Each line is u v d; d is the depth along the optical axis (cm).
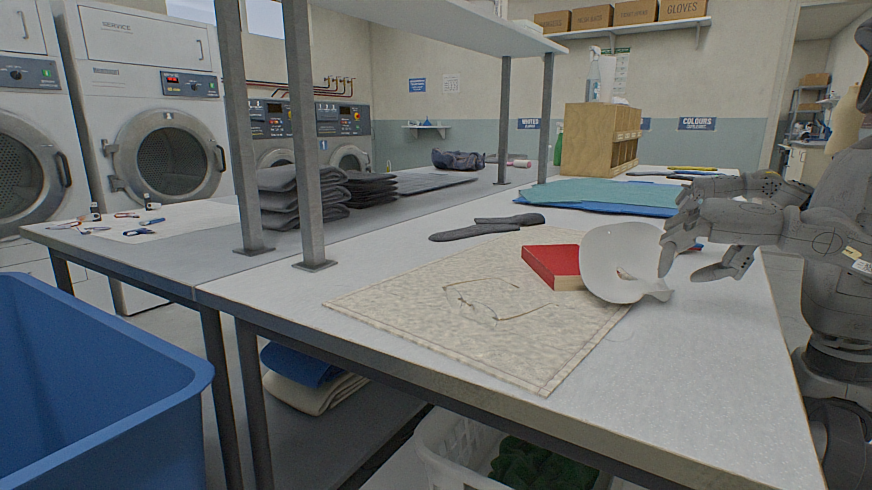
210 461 122.5
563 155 219.4
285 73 476.8
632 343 53.2
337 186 118.4
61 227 109.6
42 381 107.4
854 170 61.6
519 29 131.7
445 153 243.7
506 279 73.7
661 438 37.2
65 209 234.8
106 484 54.3
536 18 433.9
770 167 910.1
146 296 275.2
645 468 37.3
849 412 68.4
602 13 402.3
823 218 49.3
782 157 787.3
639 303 64.9
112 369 82.7
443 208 137.0
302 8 70.0
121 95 249.1
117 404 84.3
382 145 607.1
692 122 408.1
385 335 55.1
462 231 104.5
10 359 110.5
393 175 146.5
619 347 52.2
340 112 404.6
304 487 113.7
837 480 63.4
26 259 224.2
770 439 37.1
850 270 49.5
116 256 87.7
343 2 98.7
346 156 457.8
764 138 381.7
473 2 131.3
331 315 60.9
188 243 97.1
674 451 35.9
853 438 64.6
